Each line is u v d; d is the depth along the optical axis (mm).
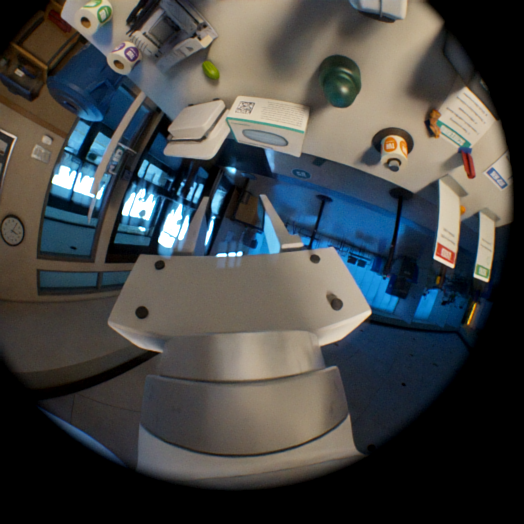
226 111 407
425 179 255
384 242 3606
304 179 2420
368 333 3859
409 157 246
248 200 4882
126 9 115
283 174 2591
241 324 54
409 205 1411
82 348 733
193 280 74
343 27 104
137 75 350
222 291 68
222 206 4503
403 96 141
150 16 146
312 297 62
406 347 2291
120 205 1732
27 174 618
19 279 529
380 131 246
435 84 67
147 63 296
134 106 813
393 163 237
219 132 401
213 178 3553
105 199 1578
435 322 2763
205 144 404
